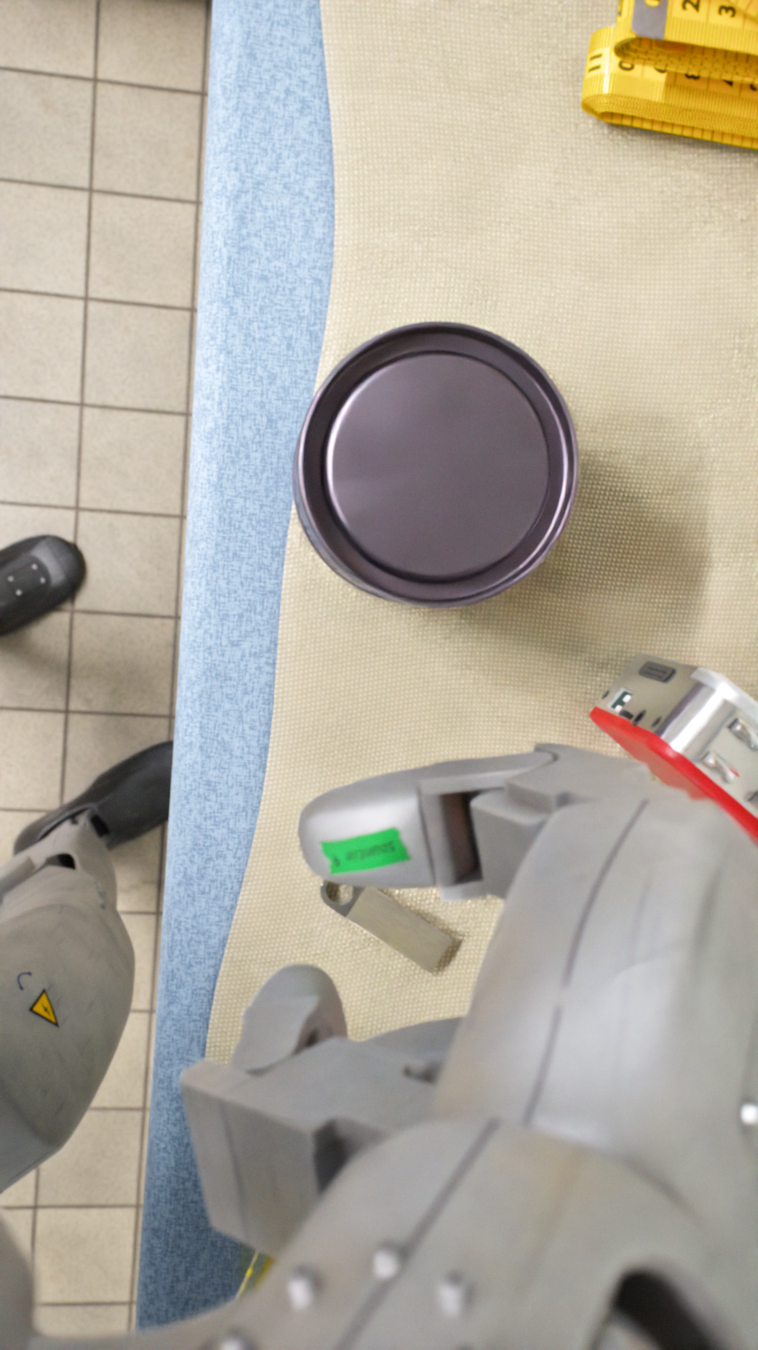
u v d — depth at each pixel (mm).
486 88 390
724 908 182
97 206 1222
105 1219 1304
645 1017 162
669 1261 131
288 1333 118
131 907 1281
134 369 1238
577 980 169
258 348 389
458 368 338
